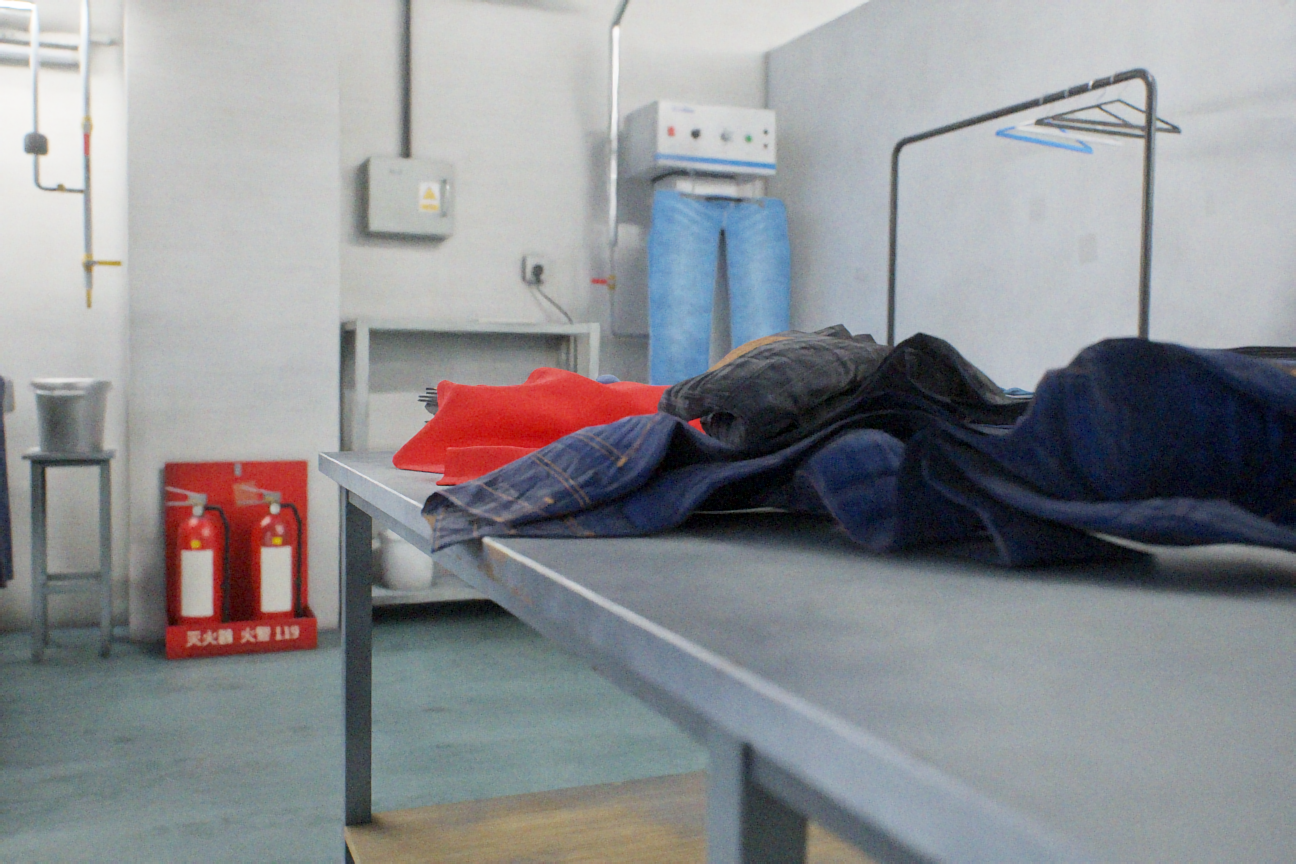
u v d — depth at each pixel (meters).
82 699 3.191
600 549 0.876
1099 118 3.207
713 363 4.519
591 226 4.674
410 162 4.275
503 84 4.511
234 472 3.898
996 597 0.707
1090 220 3.240
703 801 1.936
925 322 3.932
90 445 3.665
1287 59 2.677
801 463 0.945
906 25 4.019
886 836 0.483
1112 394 0.829
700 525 1.020
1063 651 0.571
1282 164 2.690
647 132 4.357
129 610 4.102
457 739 2.891
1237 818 0.357
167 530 3.829
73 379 3.794
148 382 3.812
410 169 4.277
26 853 2.185
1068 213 3.317
